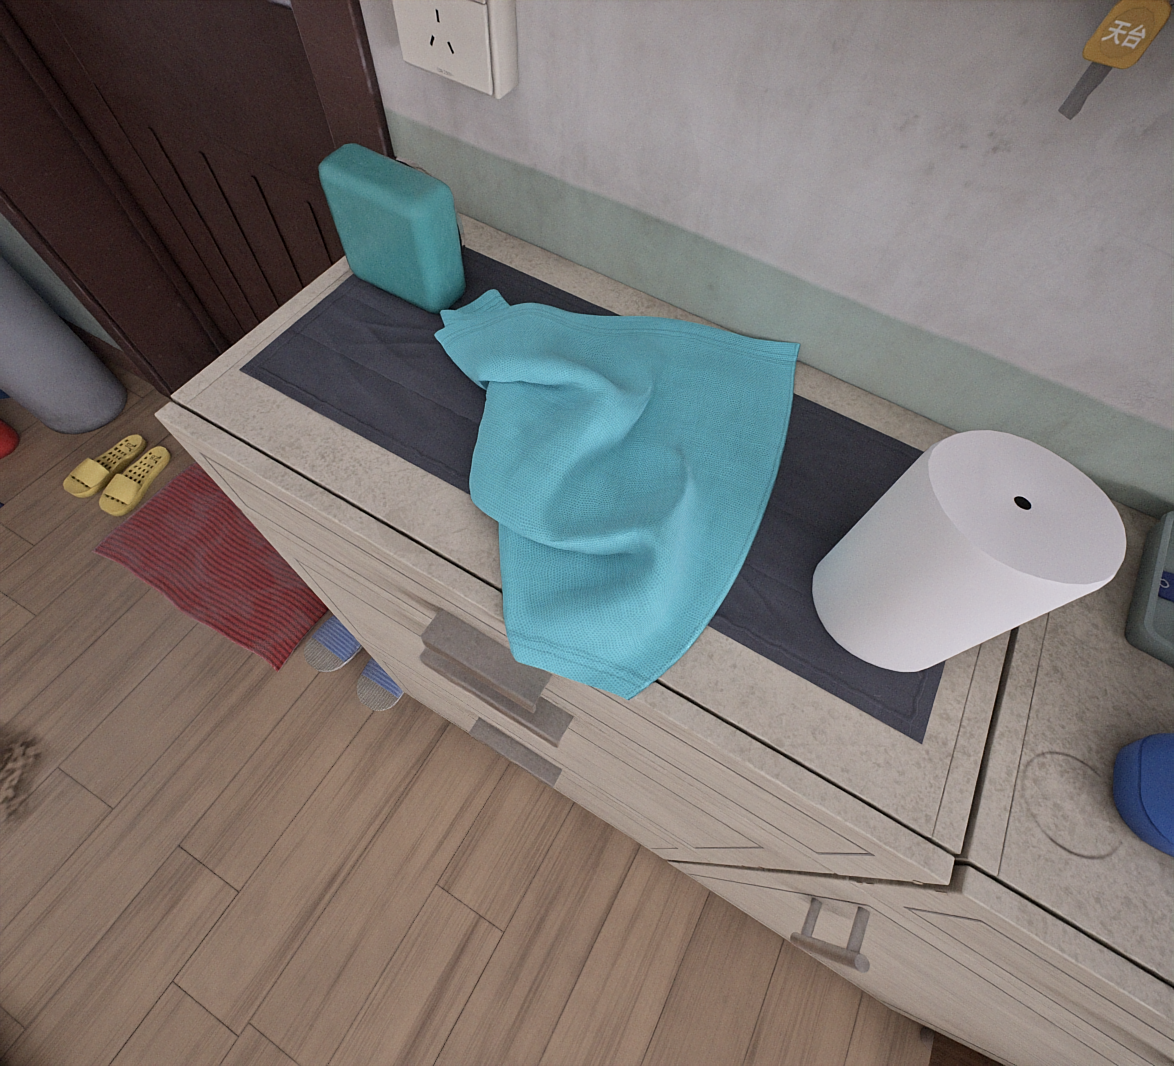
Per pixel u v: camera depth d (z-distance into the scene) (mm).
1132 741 363
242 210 1097
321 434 434
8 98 1047
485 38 391
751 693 363
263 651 1296
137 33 879
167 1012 1015
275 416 439
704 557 400
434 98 483
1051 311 373
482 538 402
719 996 1063
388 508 408
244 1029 1009
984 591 268
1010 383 421
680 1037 1034
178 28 829
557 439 399
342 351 470
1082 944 313
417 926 1086
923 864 325
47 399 1425
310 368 460
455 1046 1012
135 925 1067
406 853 1139
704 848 701
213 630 1319
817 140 366
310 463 422
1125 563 421
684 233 461
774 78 353
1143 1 244
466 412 448
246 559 1397
